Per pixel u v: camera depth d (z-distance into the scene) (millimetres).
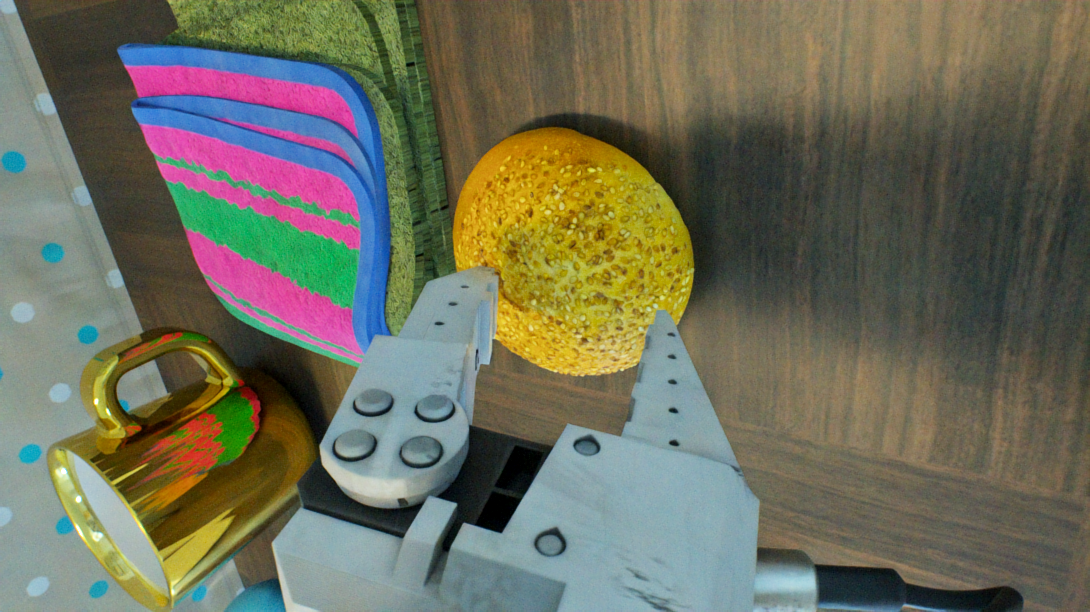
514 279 188
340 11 216
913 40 148
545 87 201
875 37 151
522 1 194
